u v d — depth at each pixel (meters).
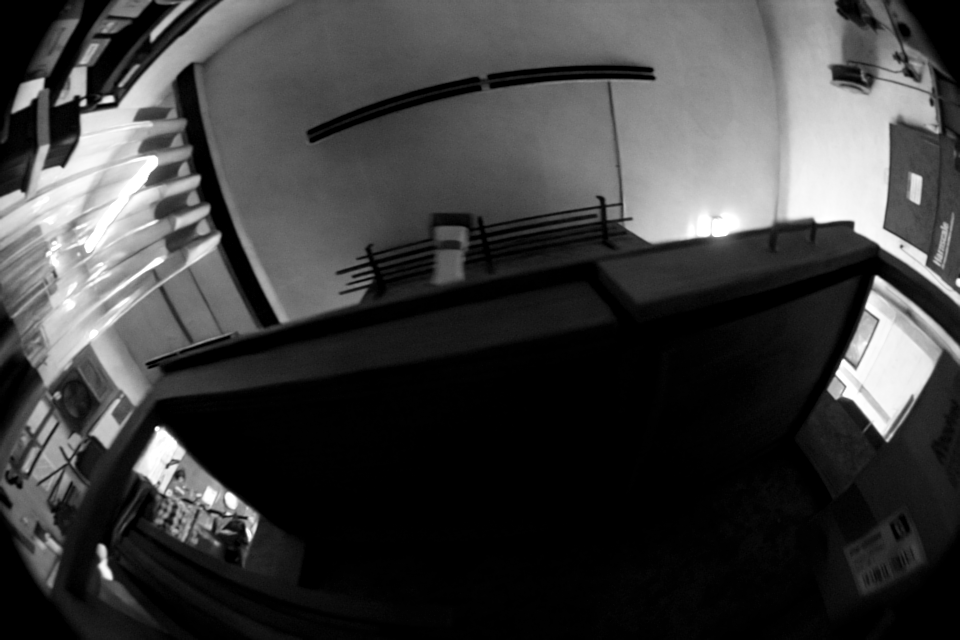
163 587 0.173
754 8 0.960
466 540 0.533
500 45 1.451
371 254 1.769
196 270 2.040
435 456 0.493
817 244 0.250
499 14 1.321
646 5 1.206
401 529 0.570
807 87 1.036
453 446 0.479
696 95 1.577
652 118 1.711
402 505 0.602
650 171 1.927
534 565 0.491
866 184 0.876
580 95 1.645
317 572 0.500
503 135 1.789
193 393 0.289
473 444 0.478
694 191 2.000
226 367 0.331
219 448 0.441
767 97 1.468
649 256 0.305
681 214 2.106
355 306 0.345
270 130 1.576
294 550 0.514
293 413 0.427
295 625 0.228
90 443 0.645
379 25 1.298
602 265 0.307
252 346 0.354
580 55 1.486
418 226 2.083
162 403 0.296
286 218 1.942
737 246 0.287
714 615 0.268
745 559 0.336
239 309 2.298
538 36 1.416
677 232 2.188
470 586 0.470
